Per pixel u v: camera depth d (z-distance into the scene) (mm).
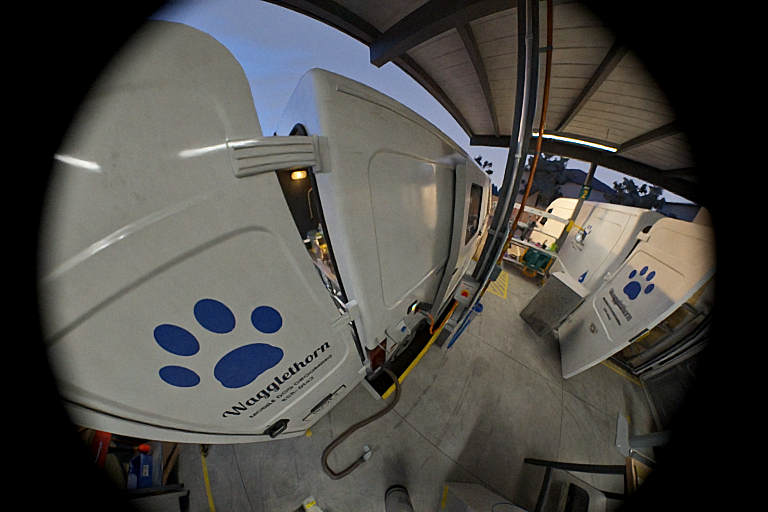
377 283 616
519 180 426
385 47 370
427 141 547
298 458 564
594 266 820
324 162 295
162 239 99
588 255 970
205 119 82
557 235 2040
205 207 142
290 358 430
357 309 616
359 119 306
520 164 389
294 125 328
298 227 1709
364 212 449
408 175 552
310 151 227
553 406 573
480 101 973
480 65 422
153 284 99
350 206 406
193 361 170
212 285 194
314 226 1877
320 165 276
